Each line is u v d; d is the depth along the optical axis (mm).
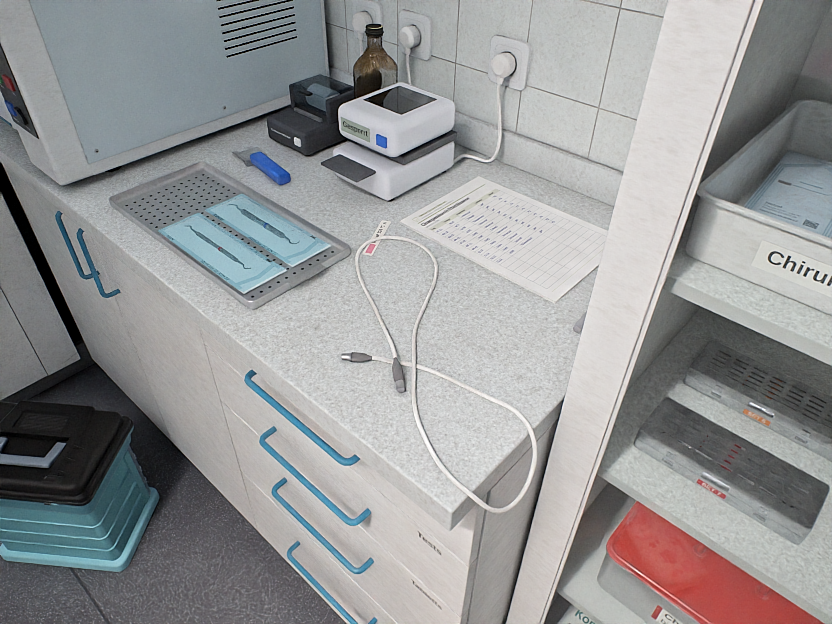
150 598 1428
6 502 1320
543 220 1007
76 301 1617
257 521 1402
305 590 1446
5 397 1750
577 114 1026
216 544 1531
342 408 705
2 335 1663
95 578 1462
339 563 1120
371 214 1023
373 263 918
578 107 1019
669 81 453
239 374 1000
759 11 398
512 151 1139
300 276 866
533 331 808
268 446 973
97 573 1472
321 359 764
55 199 1072
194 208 1028
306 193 1073
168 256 926
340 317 825
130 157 1113
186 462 1714
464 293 866
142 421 1822
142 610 1407
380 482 816
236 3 1127
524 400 717
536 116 1082
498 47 1059
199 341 1060
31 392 1880
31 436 1356
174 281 880
